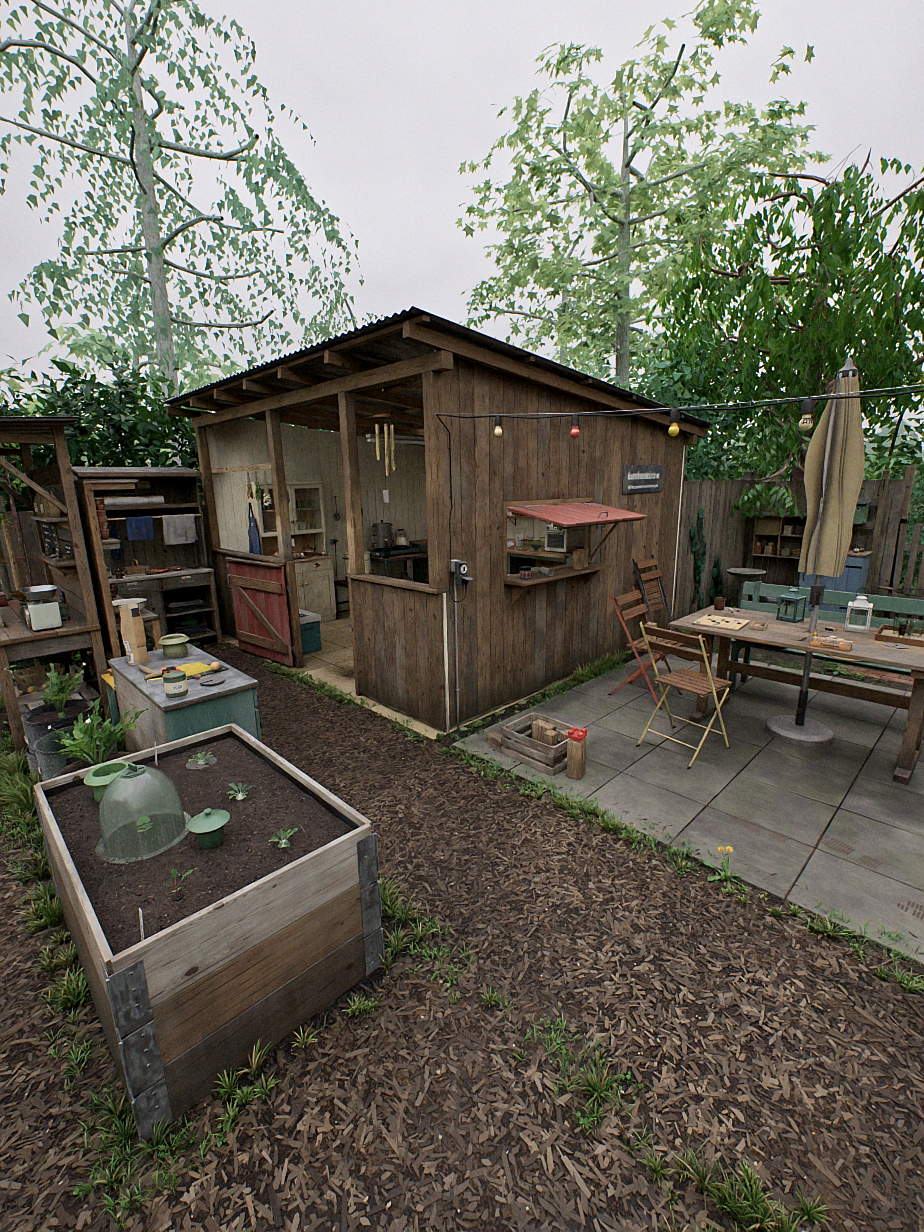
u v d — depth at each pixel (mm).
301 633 5699
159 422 6736
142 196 9477
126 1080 1482
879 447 12677
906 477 6334
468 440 3590
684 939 2100
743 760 3430
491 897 2331
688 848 2619
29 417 3198
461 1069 1648
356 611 4394
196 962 1501
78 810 2088
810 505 3435
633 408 4762
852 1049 1687
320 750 3658
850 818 2828
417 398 5097
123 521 5749
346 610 7809
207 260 10140
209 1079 1585
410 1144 1464
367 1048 1712
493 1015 1815
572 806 2932
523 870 2490
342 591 7694
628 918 2205
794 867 2477
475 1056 1683
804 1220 1298
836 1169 1393
